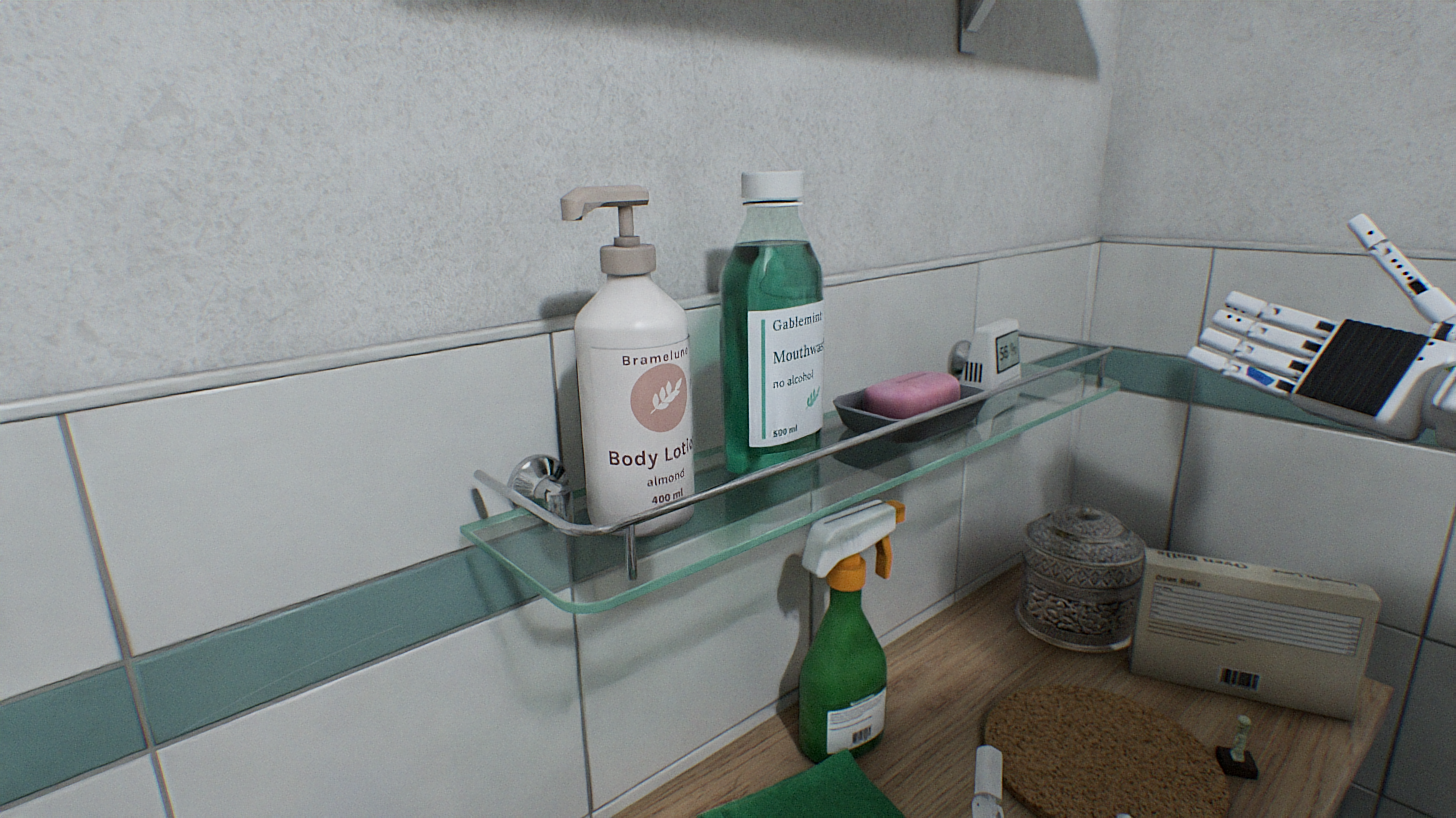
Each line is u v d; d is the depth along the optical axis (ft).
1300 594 2.368
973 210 2.708
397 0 1.409
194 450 1.319
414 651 1.654
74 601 1.254
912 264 2.494
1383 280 2.631
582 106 1.684
